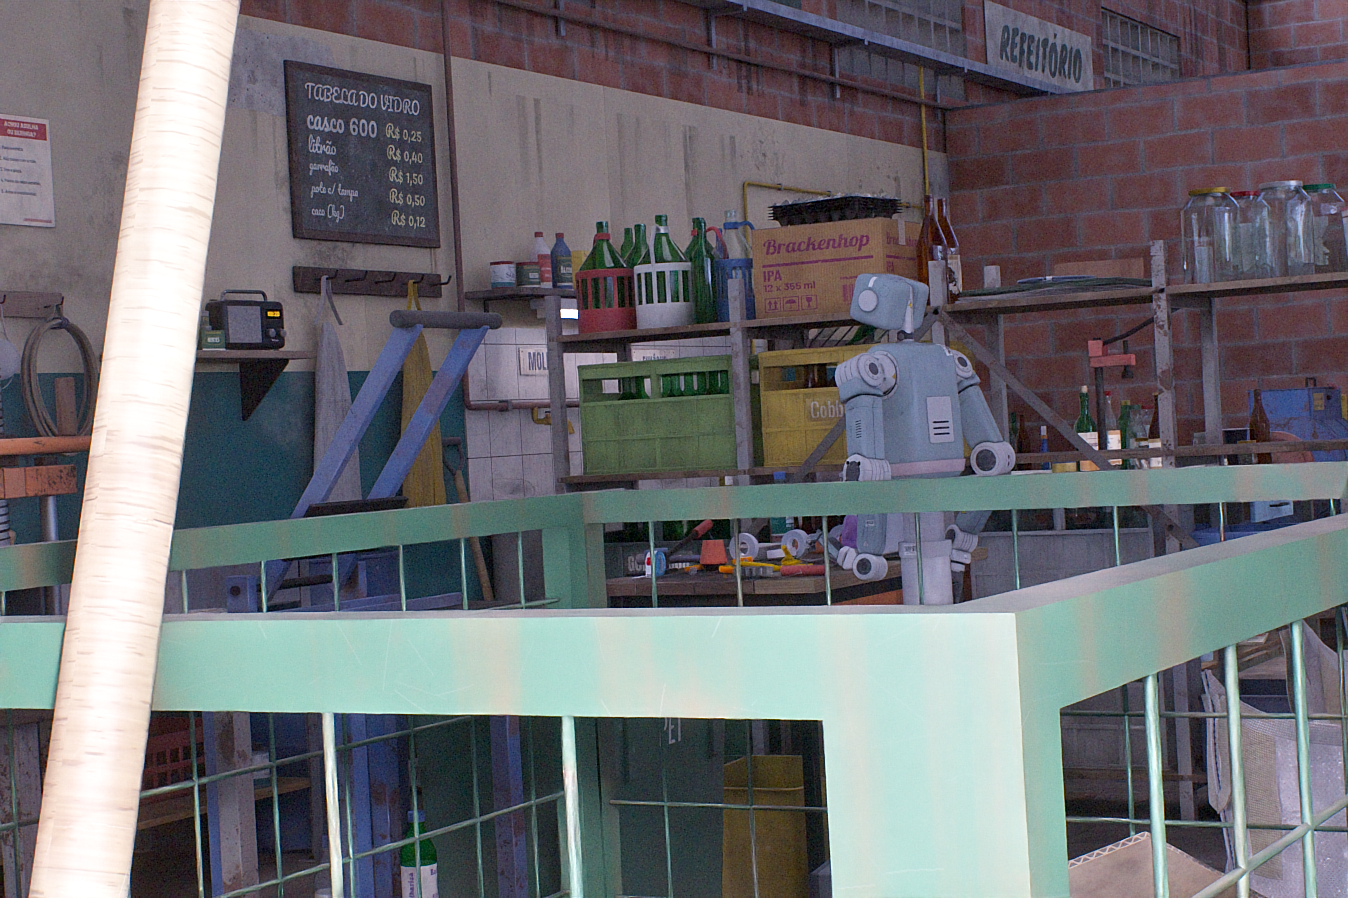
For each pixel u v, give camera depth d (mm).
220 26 653
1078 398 11696
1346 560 768
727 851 5323
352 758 3861
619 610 581
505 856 4271
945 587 5142
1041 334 11782
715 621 547
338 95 7553
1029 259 11801
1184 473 1592
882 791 527
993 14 12674
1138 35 14963
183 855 6461
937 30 12205
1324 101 11052
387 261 7779
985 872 516
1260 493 1567
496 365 8298
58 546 1332
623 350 7287
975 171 11929
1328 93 11042
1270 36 16977
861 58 11330
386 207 7751
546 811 4474
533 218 8571
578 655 566
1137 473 1608
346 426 4019
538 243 8388
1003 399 6680
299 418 7338
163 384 627
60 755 605
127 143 6717
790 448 6626
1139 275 6503
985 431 5235
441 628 586
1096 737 6208
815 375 6965
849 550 5014
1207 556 664
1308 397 9880
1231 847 3038
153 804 5952
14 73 6346
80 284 6527
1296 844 3001
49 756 609
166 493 625
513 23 8541
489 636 579
